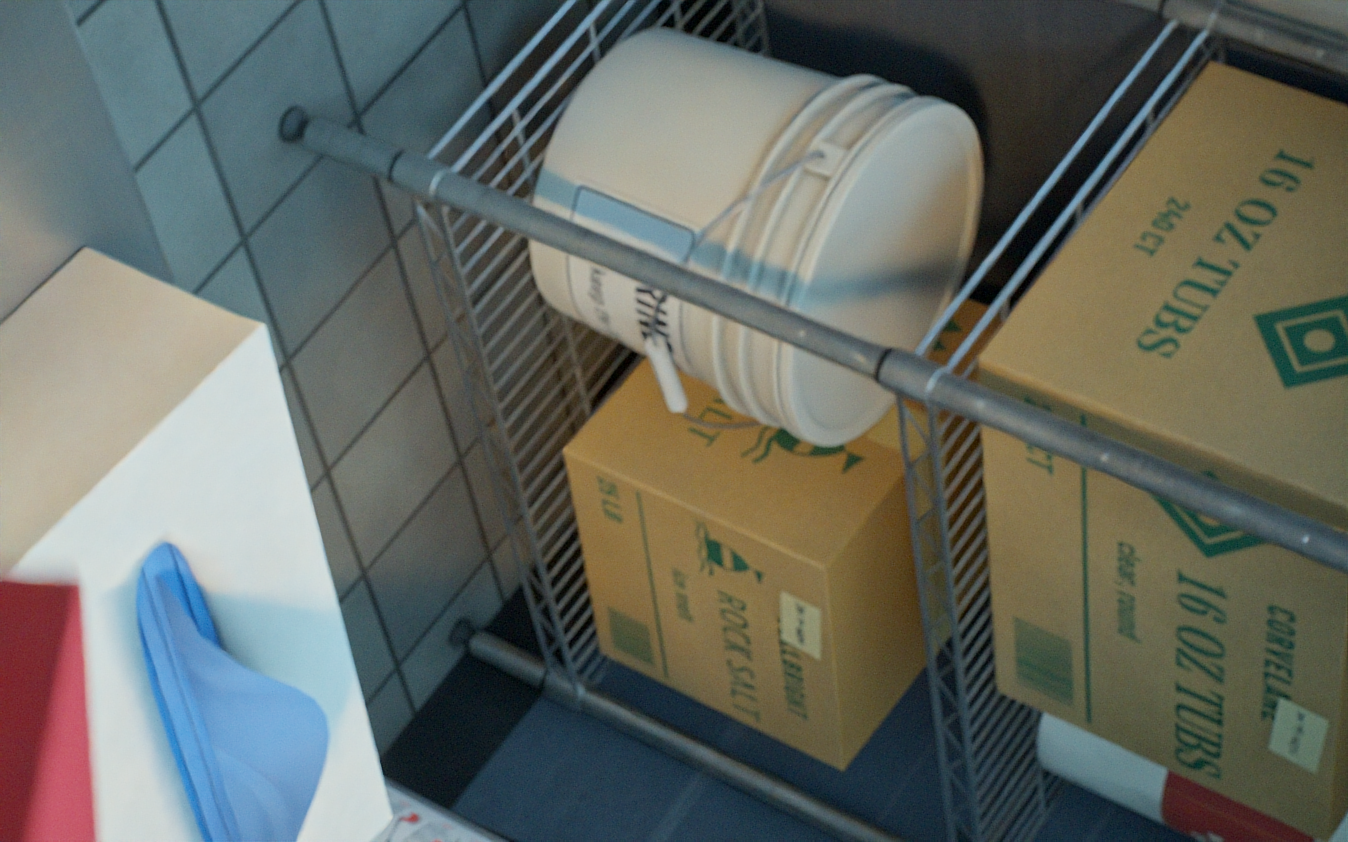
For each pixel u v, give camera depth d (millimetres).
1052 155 2689
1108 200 2297
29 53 848
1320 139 2302
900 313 2543
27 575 79
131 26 2273
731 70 2490
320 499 2738
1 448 846
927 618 2420
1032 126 2676
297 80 2468
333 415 2702
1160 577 2269
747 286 2394
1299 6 2351
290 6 2422
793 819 2876
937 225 2535
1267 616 2222
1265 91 2343
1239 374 2167
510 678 3037
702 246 2424
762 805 2892
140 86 2308
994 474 2310
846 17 2724
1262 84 2348
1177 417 2150
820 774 2901
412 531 2892
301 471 911
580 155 2490
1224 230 2258
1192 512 2189
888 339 2543
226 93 2398
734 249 2400
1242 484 2131
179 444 854
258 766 937
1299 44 2315
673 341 2490
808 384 2448
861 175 2370
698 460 2694
